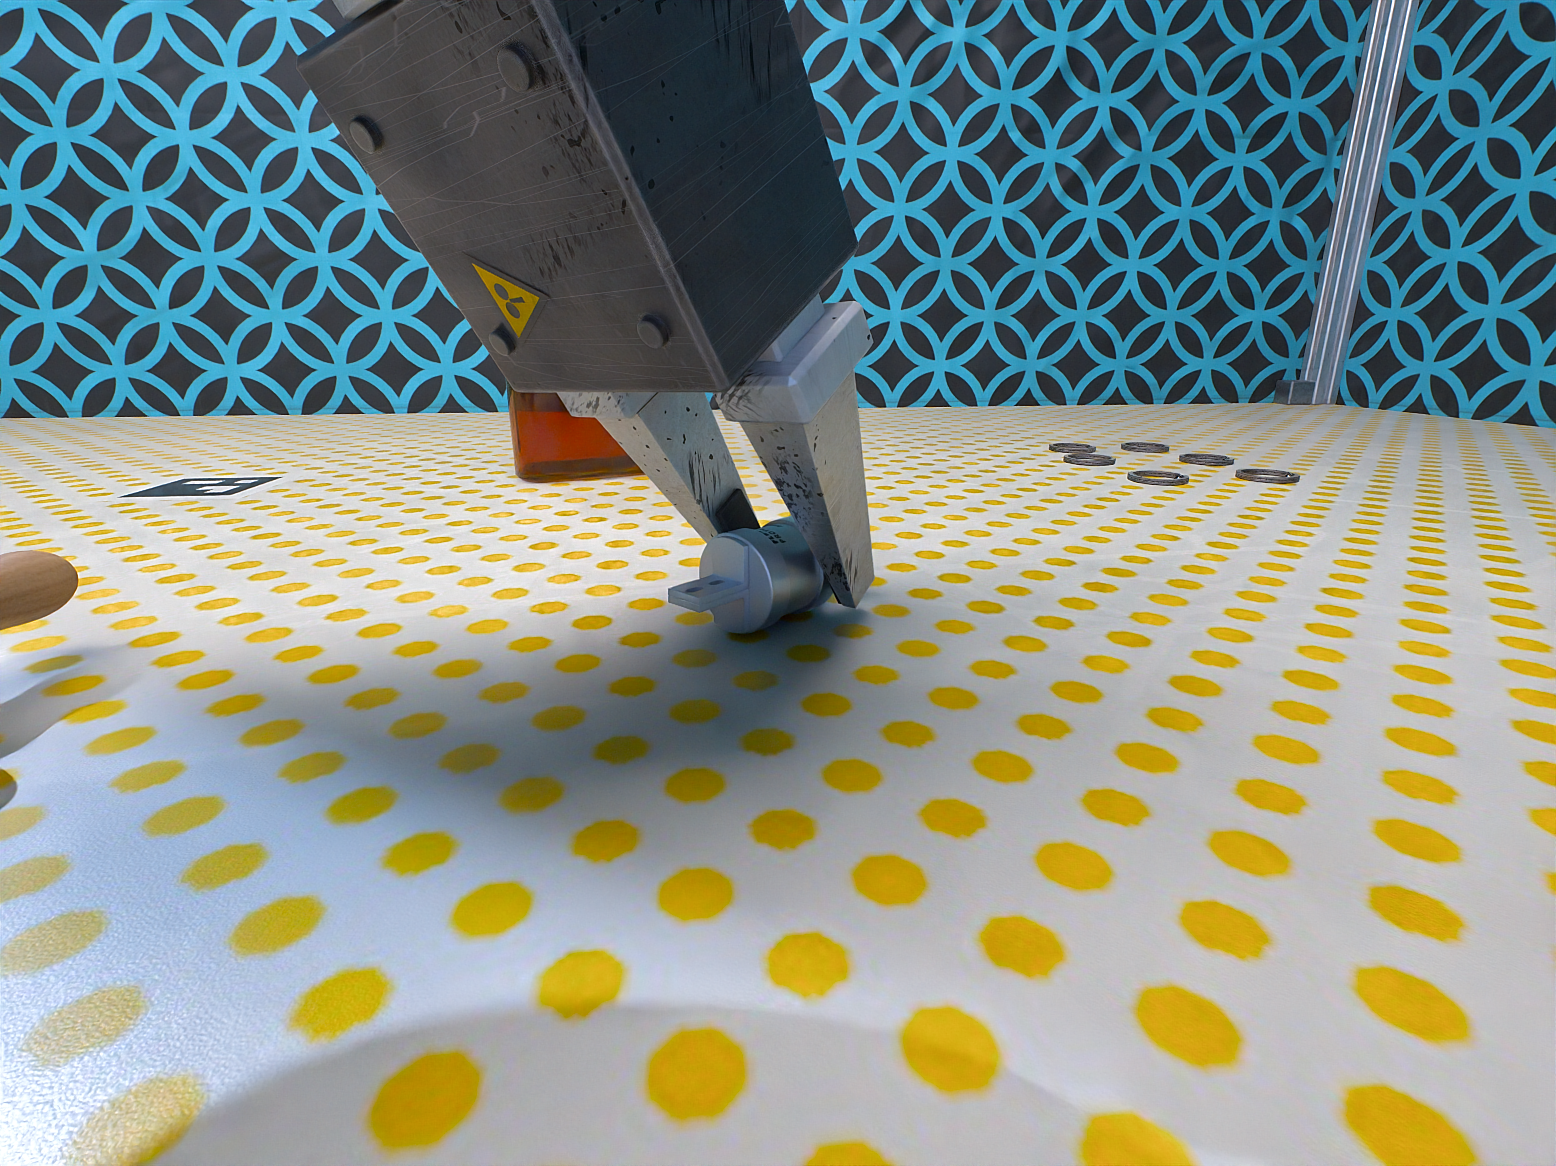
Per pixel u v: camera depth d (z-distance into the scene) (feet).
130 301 2.543
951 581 0.871
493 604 0.801
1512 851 0.416
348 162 2.491
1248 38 2.662
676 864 0.408
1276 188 2.820
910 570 0.912
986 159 2.688
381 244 2.570
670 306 0.458
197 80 2.385
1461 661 0.657
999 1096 0.283
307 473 1.559
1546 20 2.217
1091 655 0.671
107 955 0.349
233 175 2.469
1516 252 2.318
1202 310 2.924
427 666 0.652
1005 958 0.346
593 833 0.433
